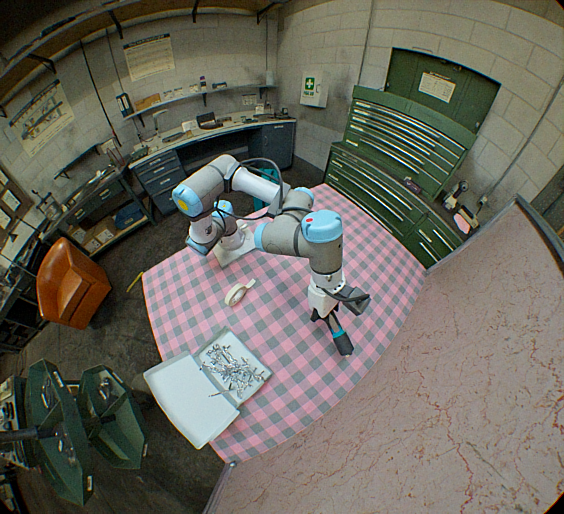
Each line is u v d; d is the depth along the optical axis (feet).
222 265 1.990
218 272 1.977
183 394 0.817
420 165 1.974
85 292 2.594
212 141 6.052
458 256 1.325
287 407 1.106
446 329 0.780
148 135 4.086
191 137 4.088
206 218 1.127
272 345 1.497
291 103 5.379
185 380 0.942
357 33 1.379
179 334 1.480
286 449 0.723
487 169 1.250
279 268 2.038
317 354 1.440
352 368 1.325
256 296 1.814
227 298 1.523
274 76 4.760
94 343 2.563
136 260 4.636
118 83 1.668
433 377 0.536
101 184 2.961
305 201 1.009
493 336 0.294
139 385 2.284
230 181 1.022
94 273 3.061
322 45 2.360
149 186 4.379
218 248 2.144
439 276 1.543
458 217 1.805
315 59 2.987
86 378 1.026
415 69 1.208
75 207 2.432
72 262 2.121
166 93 2.962
